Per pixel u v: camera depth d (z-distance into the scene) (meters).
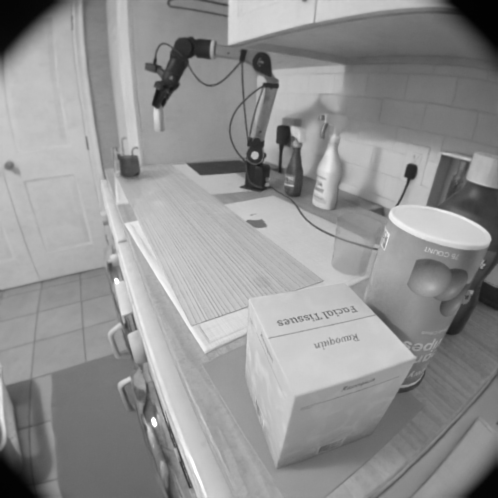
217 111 1.372
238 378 0.343
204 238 0.664
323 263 0.590
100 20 1.579
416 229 0.249
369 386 0.215
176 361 0.364
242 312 0.448
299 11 0.466
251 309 0.271
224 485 0.272
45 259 2.106
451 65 0.627
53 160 1.839
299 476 0.247
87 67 1.682
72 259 2.220
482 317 0.452
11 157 1.690
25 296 1.997
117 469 1.064
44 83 1.600
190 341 0.392
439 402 0.315
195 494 0.301
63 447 1.107
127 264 0.634
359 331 0.243
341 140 1.020
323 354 0.220
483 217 0.333
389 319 0.293
